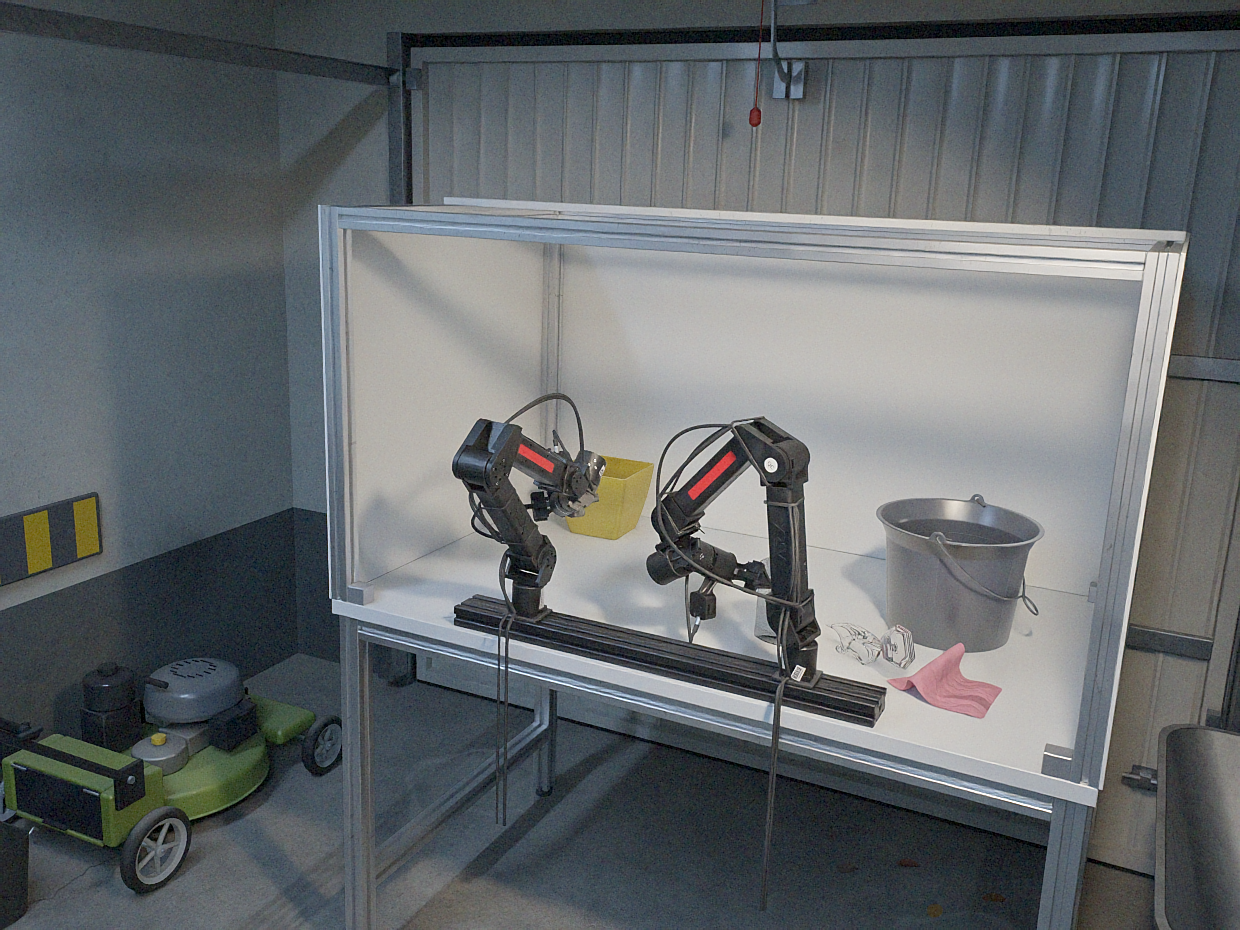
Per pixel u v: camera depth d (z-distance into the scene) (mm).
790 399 2691
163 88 3220
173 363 3383
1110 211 2687
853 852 2996
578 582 2444
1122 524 1602
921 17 2744
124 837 2757
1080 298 2363
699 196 3118
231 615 3750
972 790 1783
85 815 2759
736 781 3322
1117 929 2736
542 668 2111
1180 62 2567
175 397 3408
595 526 2734
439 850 2937
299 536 3967
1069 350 2393
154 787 2821
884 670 2060
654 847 2983
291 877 2810
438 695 3793
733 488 2805
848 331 2595
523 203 2369
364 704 2375
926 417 2555
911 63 2808
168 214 3293
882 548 2663
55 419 3047
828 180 2956
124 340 3213
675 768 3381
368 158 3520
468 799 2816
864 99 2868
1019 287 2412
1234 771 2353
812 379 2657
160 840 2742
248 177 3554
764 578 2071
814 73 2917
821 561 2637
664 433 2860
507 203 2386
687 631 2202
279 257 3724
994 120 2755
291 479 3924
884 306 2547
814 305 2619
